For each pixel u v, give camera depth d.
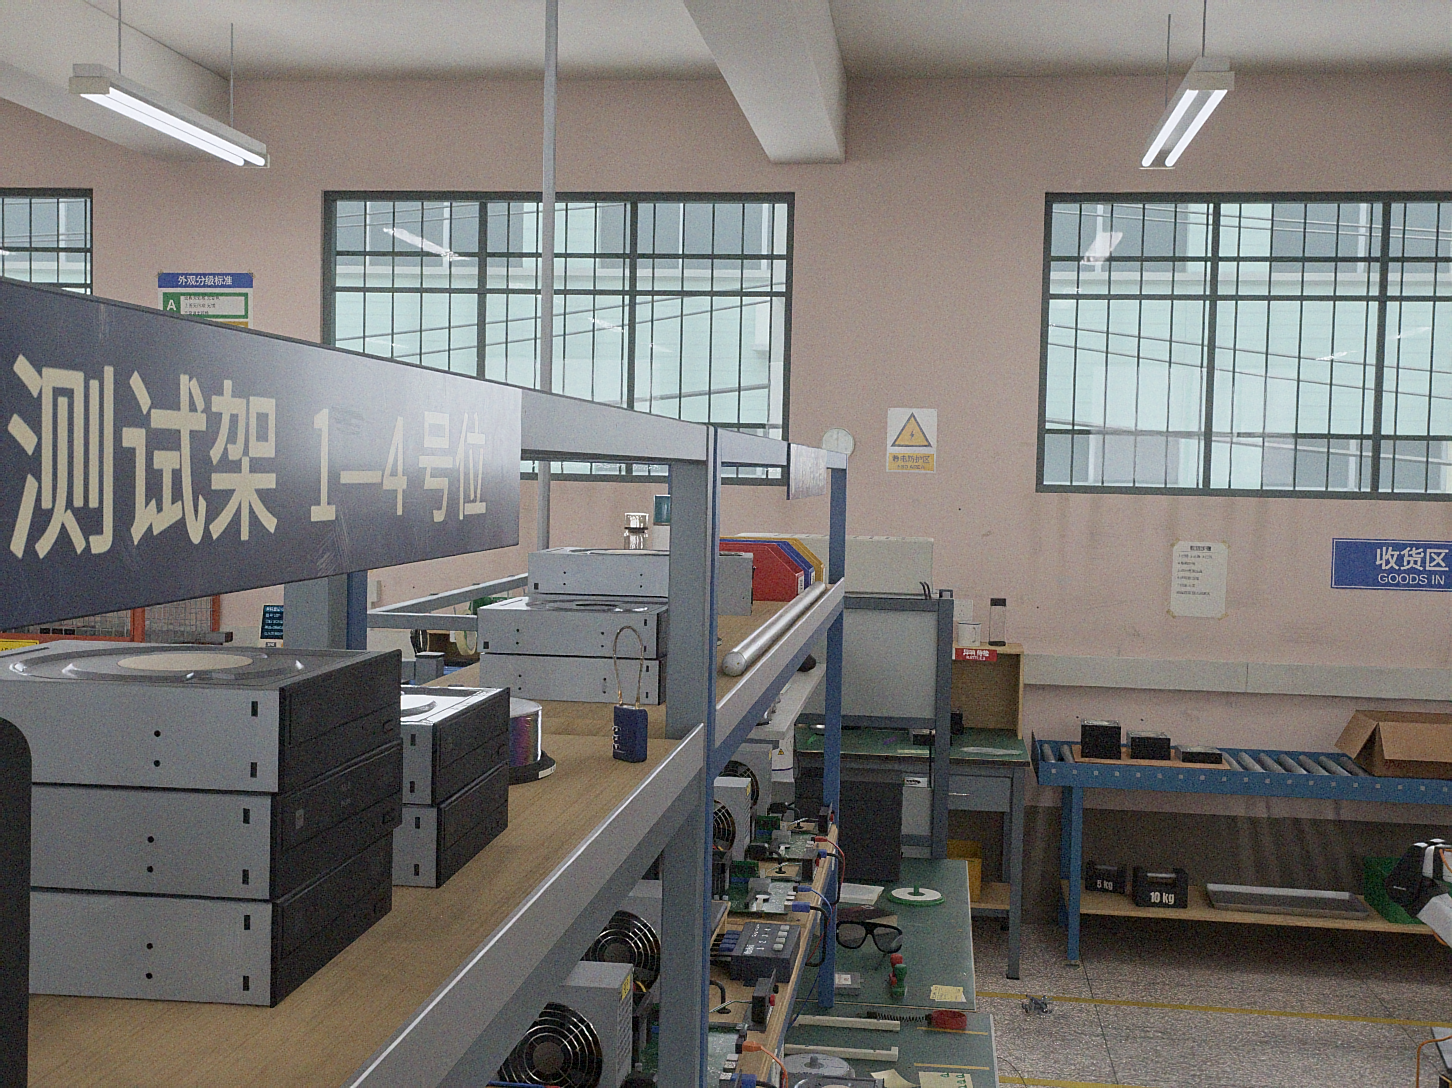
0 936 0.392
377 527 0.547
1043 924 6.862
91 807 0.673
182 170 7.190
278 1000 0.667
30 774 0.396
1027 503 6.808
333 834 0.720
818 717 4.604
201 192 7.183
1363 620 6.665
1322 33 6.021
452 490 0.629
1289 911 6.273
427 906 0.820
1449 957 6.560
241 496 0.441
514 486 0.720
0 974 0.392
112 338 0.371
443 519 0.619
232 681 0.700
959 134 6.783
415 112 7.055
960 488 6.838
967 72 6.684
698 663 1.336
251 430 0.446
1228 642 6.732
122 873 0.672
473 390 0.653
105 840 0.672
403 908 0.816
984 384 6.810
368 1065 0.565
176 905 0.668
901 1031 3.143
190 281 7.204
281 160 7.135
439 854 0.853
